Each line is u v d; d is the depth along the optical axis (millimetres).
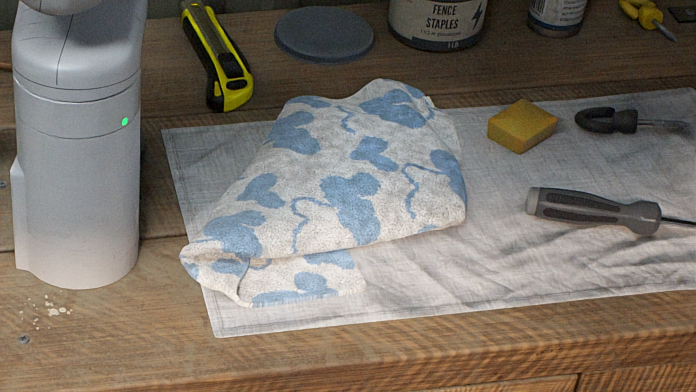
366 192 1147
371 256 1144
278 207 1133
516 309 1102
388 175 1160
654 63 1351
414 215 1145
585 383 1116
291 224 1117
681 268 1135
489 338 1078
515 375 1095
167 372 1052
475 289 1116
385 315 1095
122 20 998
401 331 1084
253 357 1064
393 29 1373
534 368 1092
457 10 1327
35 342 1075
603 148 1250
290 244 1114
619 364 1103
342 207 1135
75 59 983
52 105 1002
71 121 1008
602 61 1352
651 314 1098
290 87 1318
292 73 1335
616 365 1104
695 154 1245
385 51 1363
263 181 1162
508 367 1087
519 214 1183
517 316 1096
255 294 1106
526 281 1123
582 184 1212
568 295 1111
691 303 1107
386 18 1405
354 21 1385
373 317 1093
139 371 1053
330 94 1310
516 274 1129
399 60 1351
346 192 1145
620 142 1257
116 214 1078
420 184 1159
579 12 1366
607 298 1111
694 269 1135
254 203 1140
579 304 1106
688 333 1090
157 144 1254
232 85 1284
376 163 1170
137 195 1096
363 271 1131
